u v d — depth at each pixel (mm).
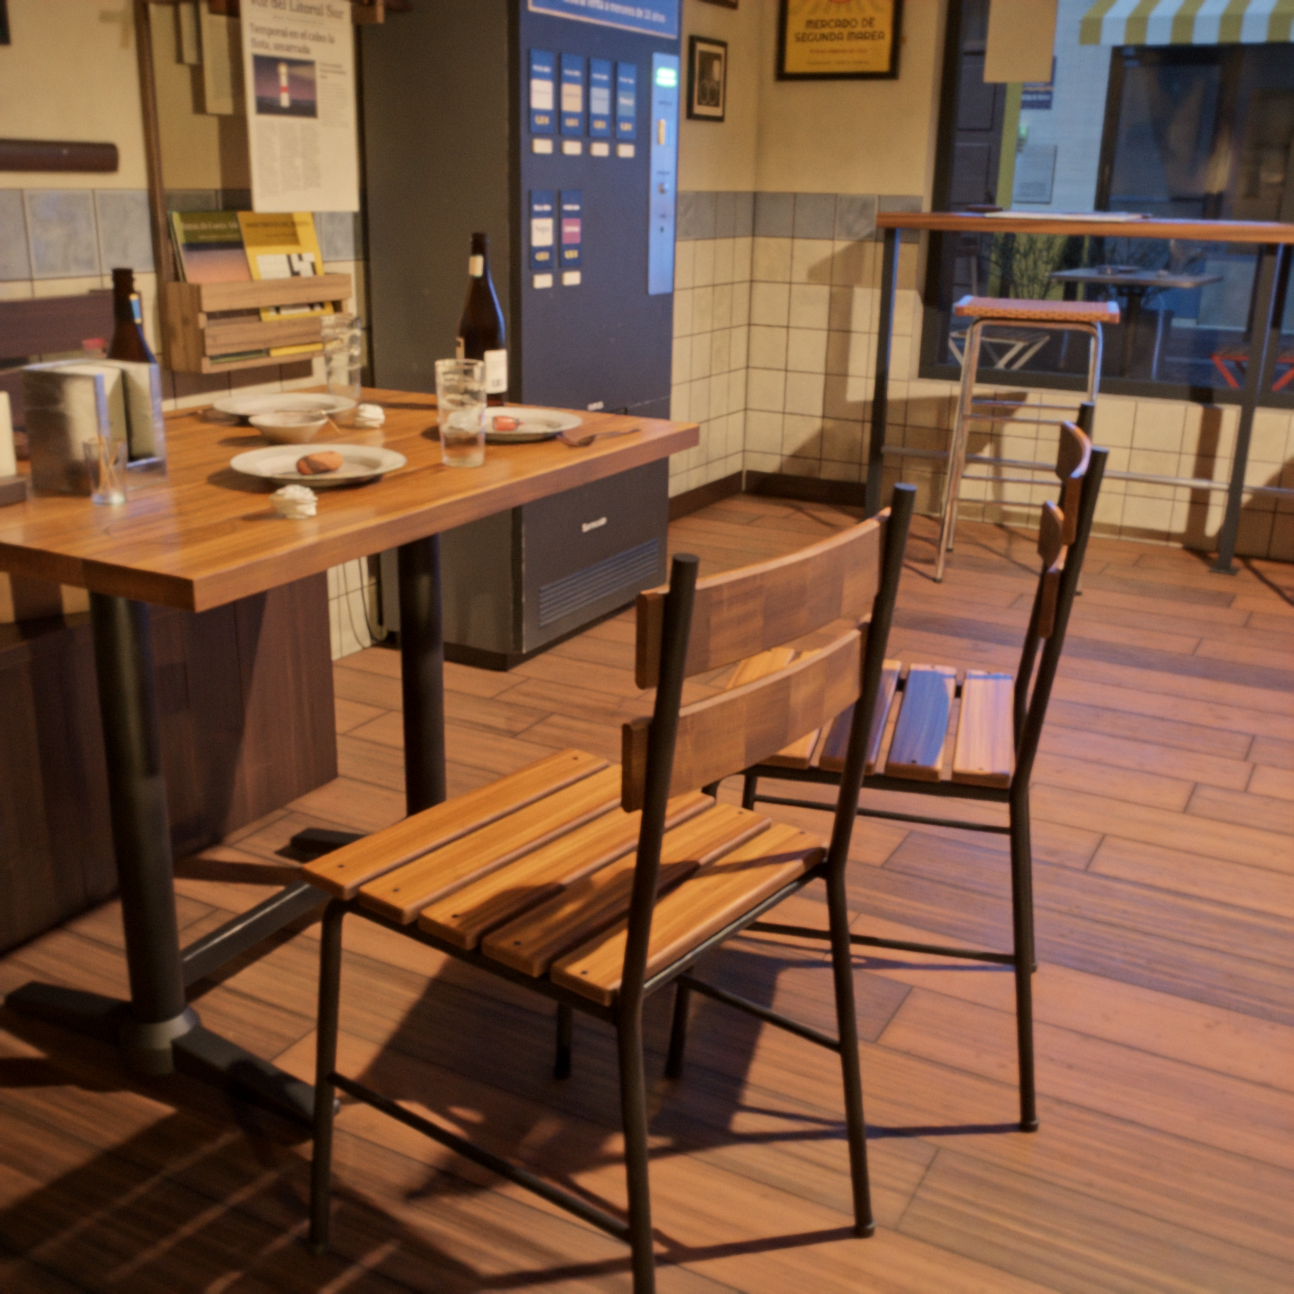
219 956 1862
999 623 3741
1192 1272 1517
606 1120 1739
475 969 2062
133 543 1359
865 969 2085
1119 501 4618
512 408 2061
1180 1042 1925
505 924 1297
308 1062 1839
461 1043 1886
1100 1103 1793
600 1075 1826
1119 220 4116
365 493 1591
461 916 1288
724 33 4531
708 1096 1789
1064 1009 1996
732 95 4652
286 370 3037
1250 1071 1865
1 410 1496
